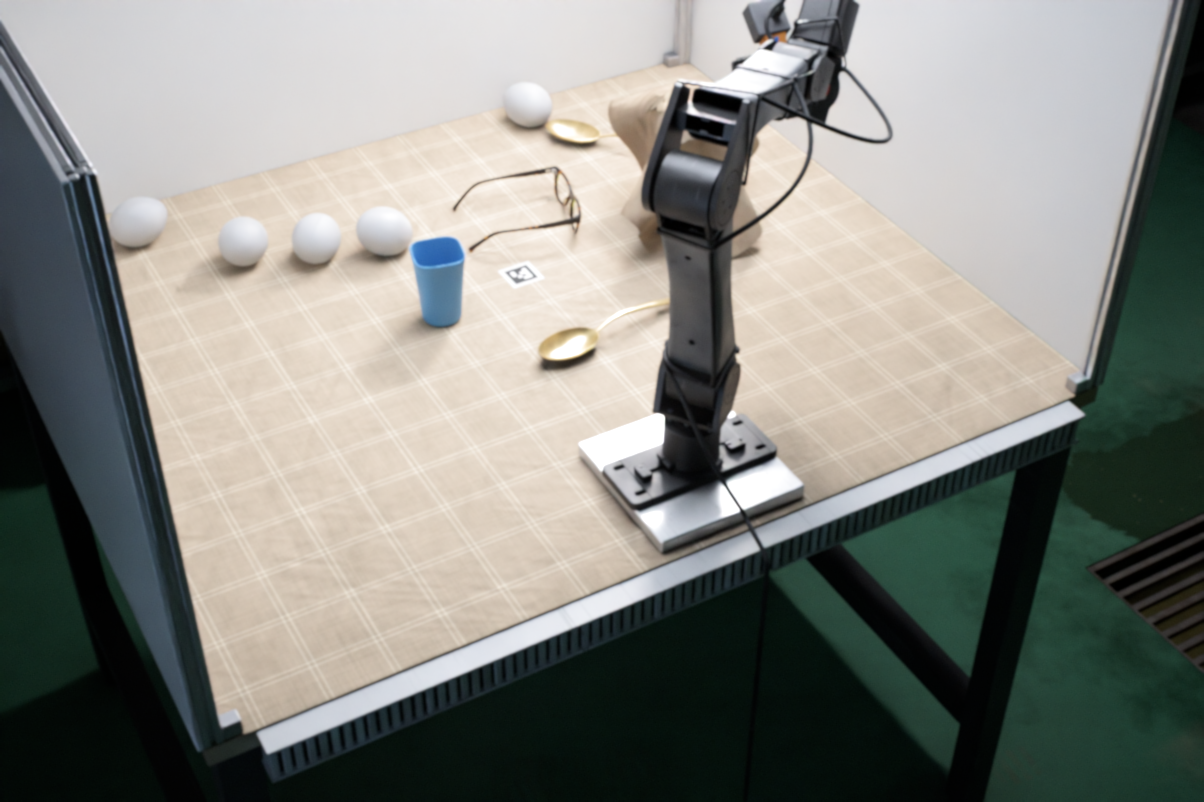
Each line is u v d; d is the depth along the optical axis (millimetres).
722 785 2524
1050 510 2087
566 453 1860
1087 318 1941
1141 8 1712
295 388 1949
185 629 1439
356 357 1996
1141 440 3158
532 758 2562
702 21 2509
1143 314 3475
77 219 1157
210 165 2279
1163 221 3754
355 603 1679
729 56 2472
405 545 1744
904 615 2499
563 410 1919
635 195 2089
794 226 2224
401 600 1682
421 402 1930
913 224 2191
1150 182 1778
